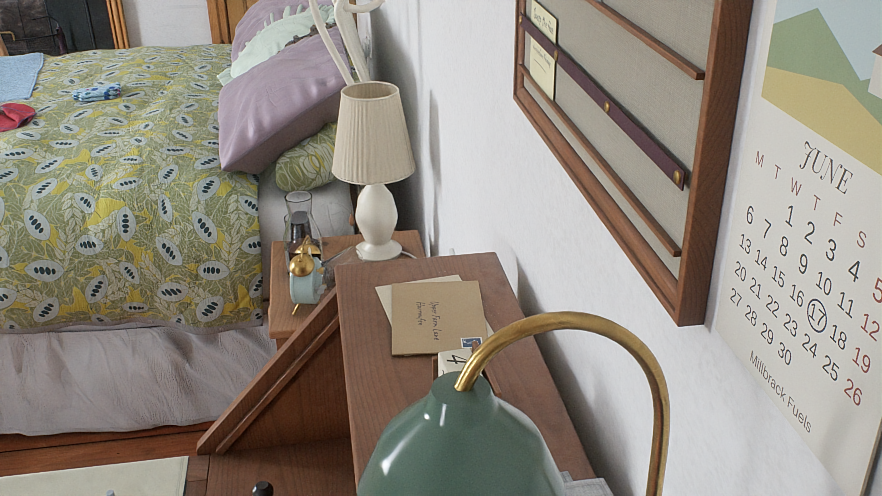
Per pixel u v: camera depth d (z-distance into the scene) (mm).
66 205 2211
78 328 2359
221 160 2257
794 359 500
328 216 2335
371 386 966
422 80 2120
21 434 2507
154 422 2490
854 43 421
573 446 874
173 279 2255
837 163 443
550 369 1099
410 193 2628
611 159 762
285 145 2270
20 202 2204
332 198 2355
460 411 458
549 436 888
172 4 4447
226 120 2321
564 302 1007
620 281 808
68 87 2880
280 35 2738
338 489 1221
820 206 461
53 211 2201
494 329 1063
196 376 2471
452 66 1657
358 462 859
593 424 933
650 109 664
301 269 1815
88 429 2476
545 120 962
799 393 498
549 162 1021
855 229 432
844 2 426
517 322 458
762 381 540
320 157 2279
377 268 1201
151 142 2414
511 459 463
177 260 2238
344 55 2326
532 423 499
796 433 519
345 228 2366
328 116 2262
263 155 2263
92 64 3102
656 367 480
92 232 2199
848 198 436
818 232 465
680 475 703
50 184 2261
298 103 2226
